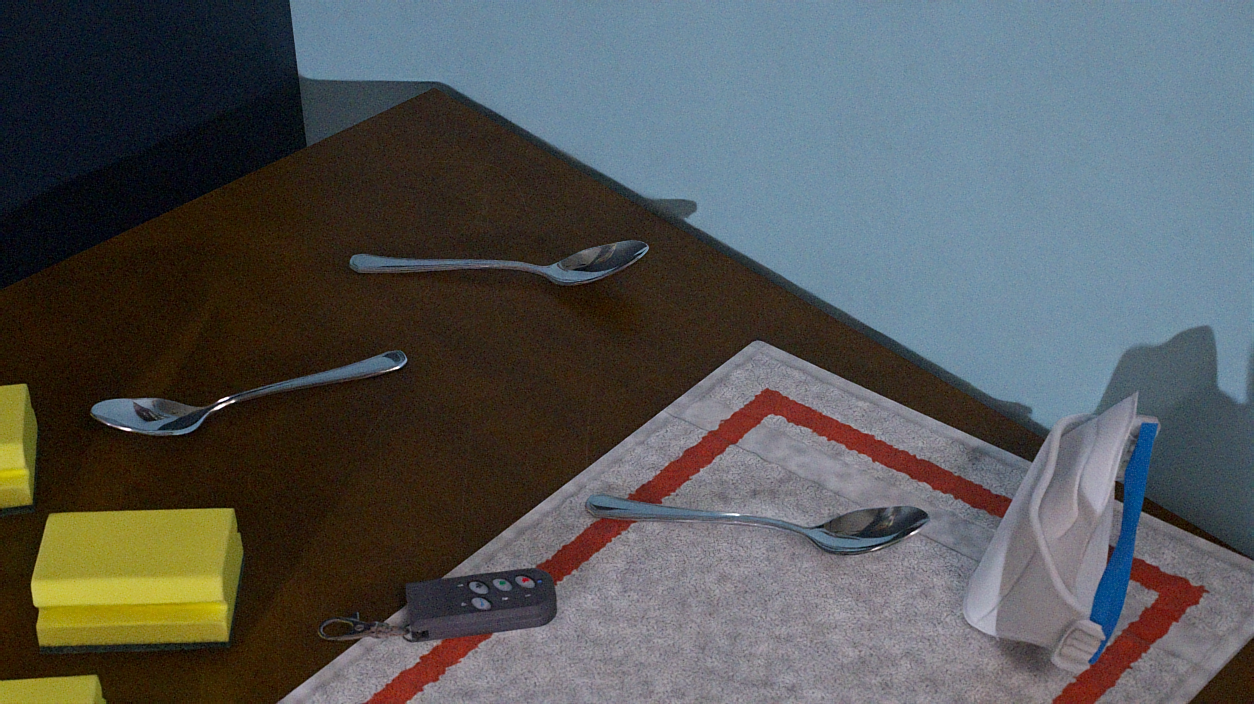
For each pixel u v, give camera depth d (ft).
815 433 4.832
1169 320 4.502
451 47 5.827
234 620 4.491
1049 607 4.147
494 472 4.793
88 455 4.869
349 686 4.339
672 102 5.302
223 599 4.401
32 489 4.750
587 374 5.019
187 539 4.459
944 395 4.933
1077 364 4.724
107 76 6.003
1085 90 4.423
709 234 5.397
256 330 5.166
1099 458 4.144
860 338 5.083
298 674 4.385
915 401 4.921
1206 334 4.450
